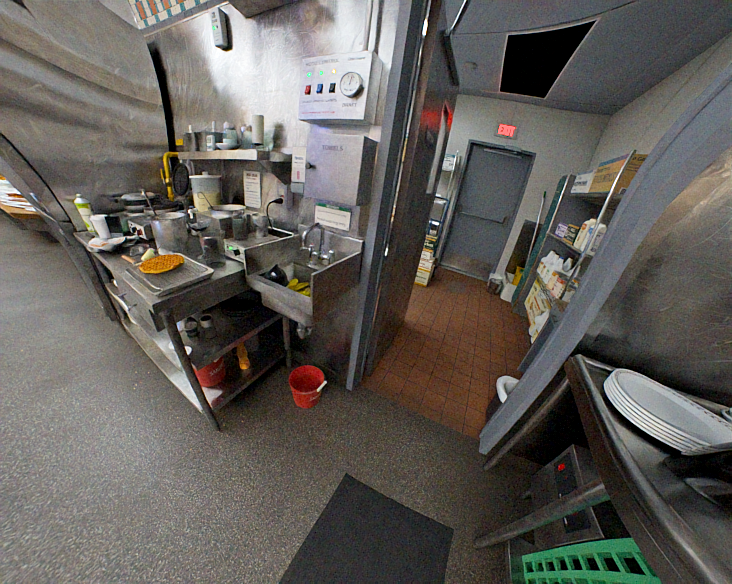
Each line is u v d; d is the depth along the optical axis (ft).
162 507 2.512
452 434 4.359
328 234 3.531
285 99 2.999
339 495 3.169
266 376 4.995
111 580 2.035
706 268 1.703
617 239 2.053
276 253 3.473
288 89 2.910
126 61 3.524
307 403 4.367
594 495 1.419
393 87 2.352
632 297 2.052
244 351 4.127
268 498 2.958
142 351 4.802
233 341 3.473
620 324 2.206
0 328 4.575
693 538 0.979
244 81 3.147
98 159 3.617
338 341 4.559
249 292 4.338
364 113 2.390
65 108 3.194
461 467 3.763
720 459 1.183
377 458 3.796
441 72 2.983
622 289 2.074
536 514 1.859
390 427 4.371
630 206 1.942
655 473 1.288
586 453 2.476
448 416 4.744
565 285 5.332
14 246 8.359
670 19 4.170
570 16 4.121
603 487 1.371
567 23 4.236
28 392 3.446
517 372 6.202
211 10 2.761
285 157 3.051
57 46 3.066
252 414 4.141
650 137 4.946
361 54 2.097
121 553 2.157
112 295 4.024
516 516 3.008
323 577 2.238
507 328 8.290
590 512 1.922
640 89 5.709
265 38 2.695
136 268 2.511
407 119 2.768
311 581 2.190
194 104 3.837
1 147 2.948
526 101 8.041
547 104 7.700
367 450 3.905
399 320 6.756
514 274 11.538
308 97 2.570
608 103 6.481
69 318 5.153
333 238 3.519
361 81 2.206
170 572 2.087
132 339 5.038
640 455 1.385
